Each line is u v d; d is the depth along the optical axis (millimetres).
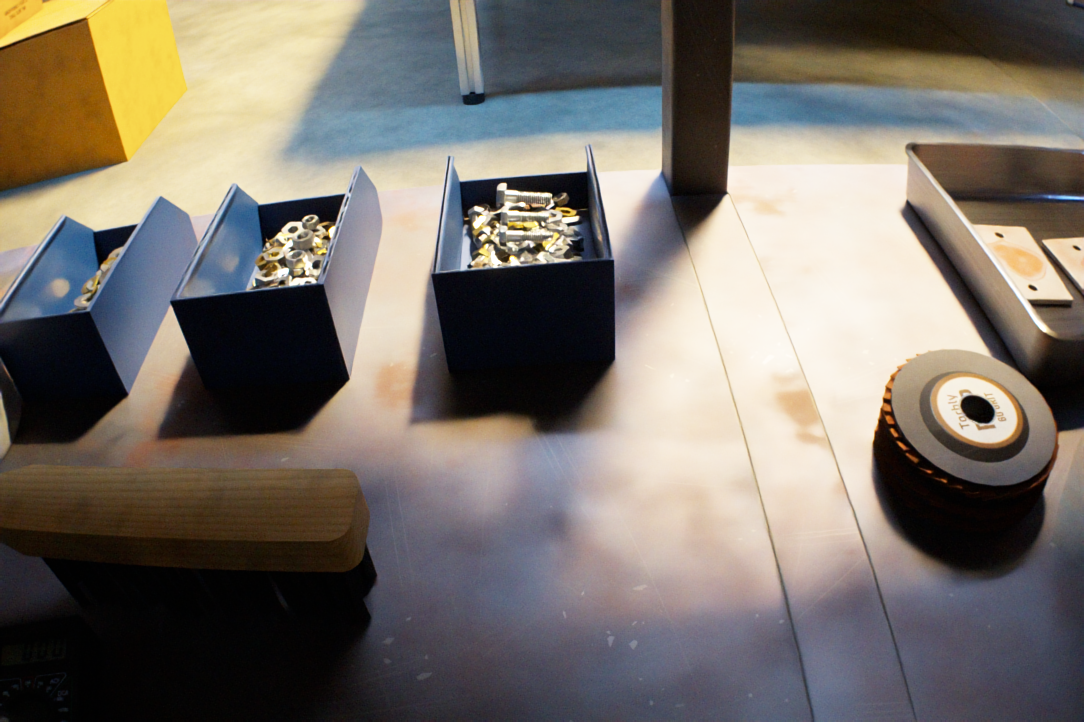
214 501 340
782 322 521
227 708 337
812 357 494
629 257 588
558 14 1679
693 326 525
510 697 340
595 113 1250
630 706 333
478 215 611
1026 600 342
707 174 639
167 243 588
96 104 1230
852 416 453
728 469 432
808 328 515
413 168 1150
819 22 1603
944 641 334
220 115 1413
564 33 1571
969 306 521
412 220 650
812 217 617
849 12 1672
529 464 446
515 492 432
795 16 1634
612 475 436
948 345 492
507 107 1291
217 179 1198
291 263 566
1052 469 368
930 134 1167
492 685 346
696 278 564
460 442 462
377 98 1375
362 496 349
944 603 350
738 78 1344
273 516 333
